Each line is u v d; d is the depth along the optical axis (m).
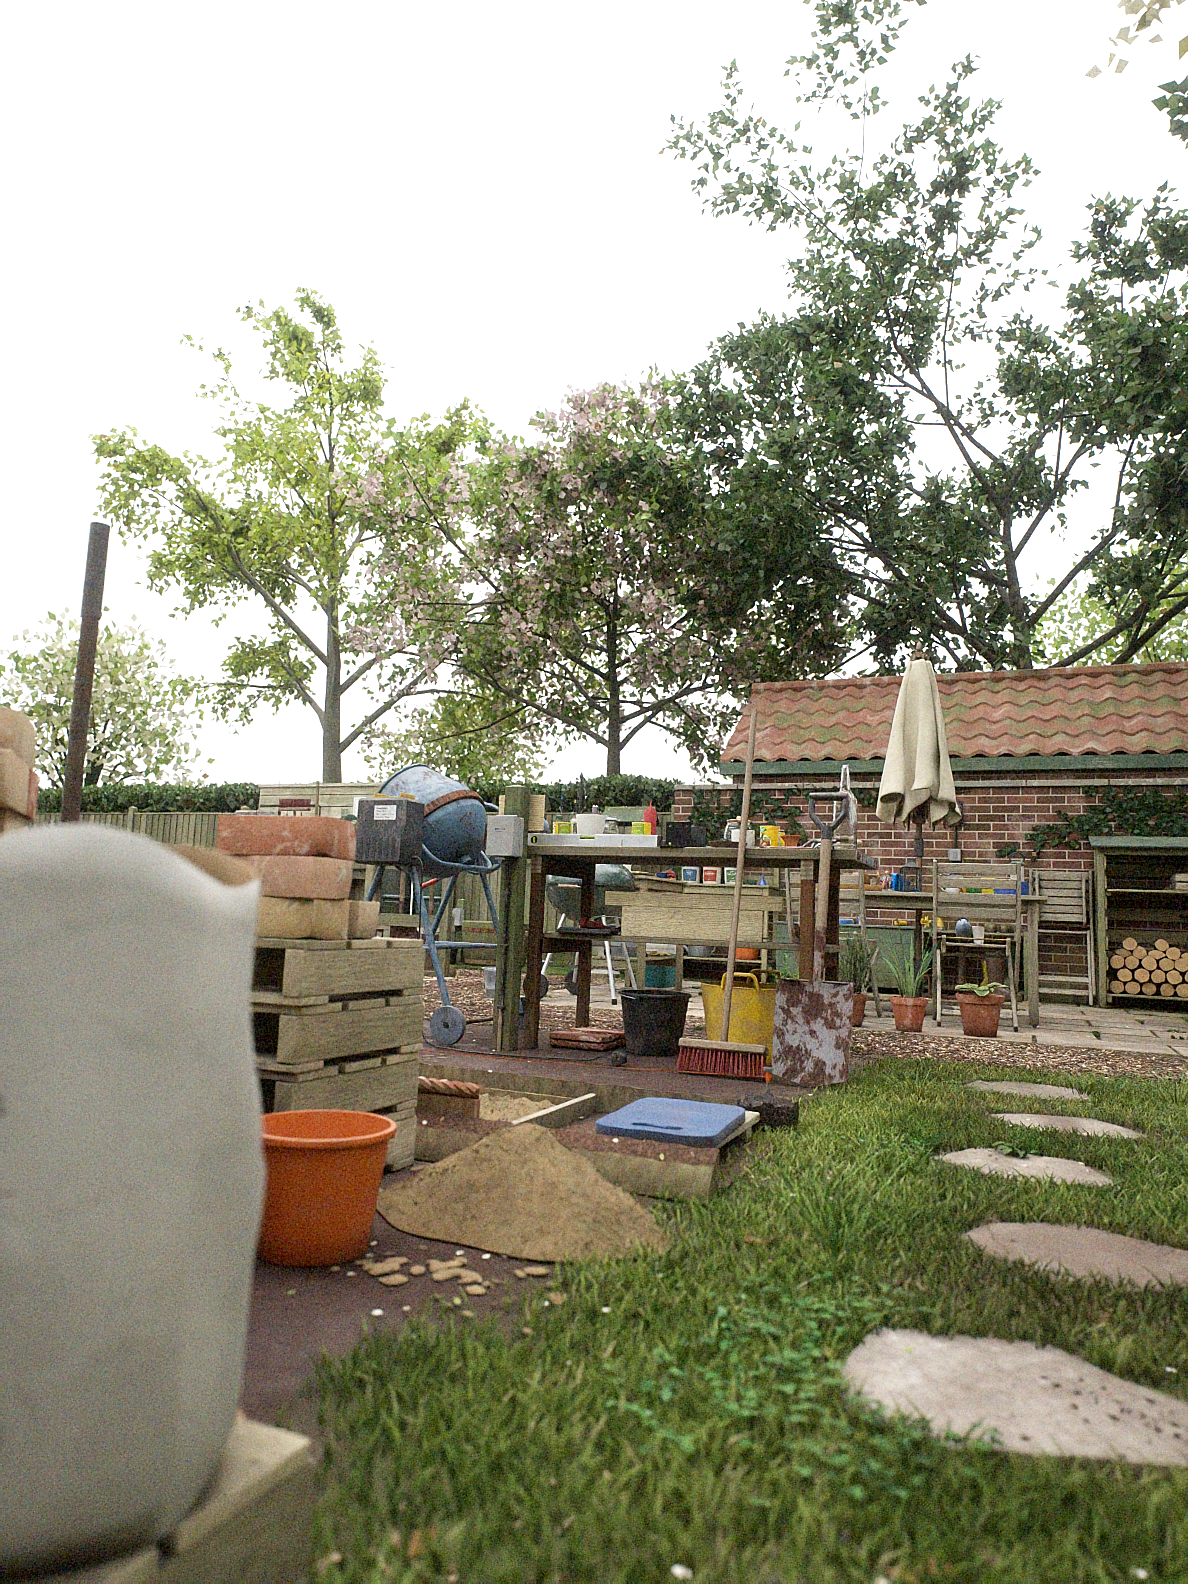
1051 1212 1.884
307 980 1.782
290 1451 0.754
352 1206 1.489
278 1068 1.765
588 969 4.462
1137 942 7.987
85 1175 0.614
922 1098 3.206
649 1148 1.987
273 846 1.860
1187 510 8.839
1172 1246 1.749
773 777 9.688
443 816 4.259
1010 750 8.798
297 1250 1.460
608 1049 4.043
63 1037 0.627
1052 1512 0.883
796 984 3.427
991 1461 0.972
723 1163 2.184
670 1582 0.783
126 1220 0.627
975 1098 3.141
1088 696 9.362
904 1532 0.841
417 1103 2.221
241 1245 0.708
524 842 4.012
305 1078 1.775
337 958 1.861
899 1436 1.021
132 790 12.827
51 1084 0.618
